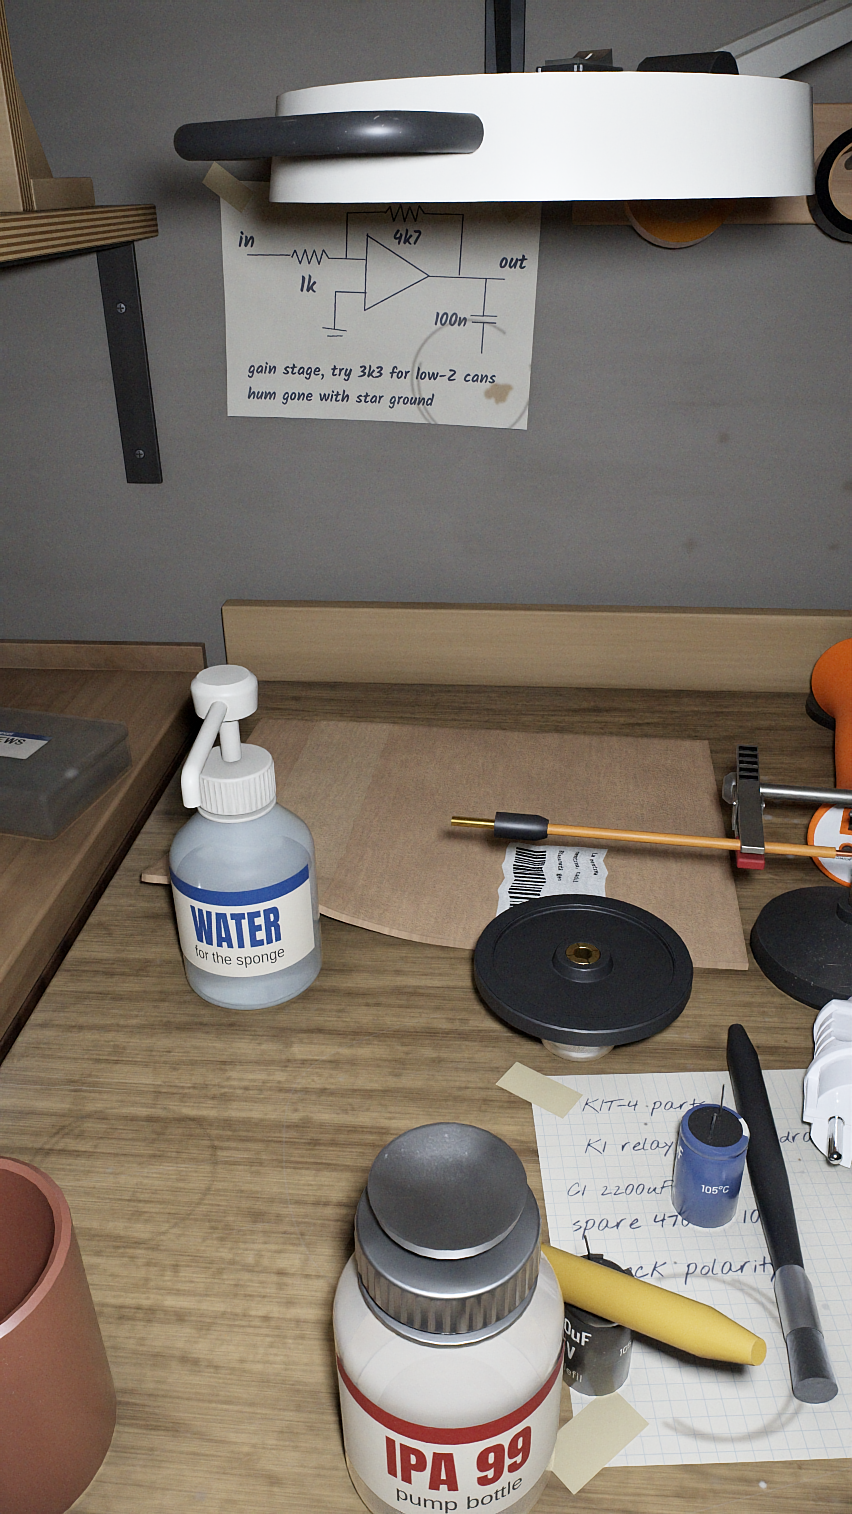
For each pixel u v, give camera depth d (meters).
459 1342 0.247
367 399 0.693
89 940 0.508
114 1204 0.376
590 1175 0.382
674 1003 0.400
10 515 0.754
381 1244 0.251
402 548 0.740
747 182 0.262
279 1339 0.330
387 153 0.259
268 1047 0.443
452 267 0.653
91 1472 0.290
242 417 0.709
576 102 0.245
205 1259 0.356
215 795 0.428
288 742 0.673
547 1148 0.394
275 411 0.699
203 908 0.437
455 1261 0.247
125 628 0.786
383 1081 0.426
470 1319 0.244
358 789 0.620
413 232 0.647
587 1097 0.415
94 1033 0.452
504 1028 0.451
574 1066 0.431
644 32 0.591
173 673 0.781
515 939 0.441
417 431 0.703
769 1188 0.362
